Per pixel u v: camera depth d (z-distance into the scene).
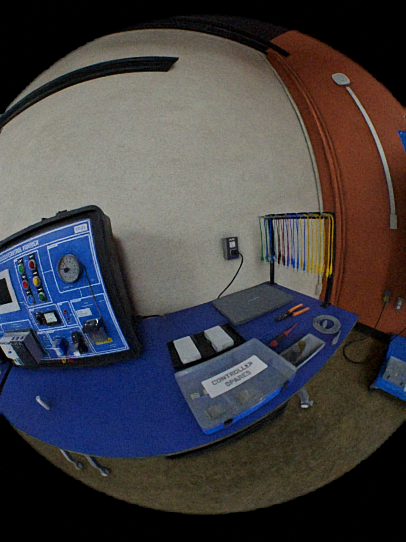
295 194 1.011
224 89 0.615
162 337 0.553
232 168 0.770
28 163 0.299
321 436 0.307
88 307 0.361
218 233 0.811
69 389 0.247
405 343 0.381
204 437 0.183
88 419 0.173
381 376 0.350
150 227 0.671
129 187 0.594
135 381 0.343
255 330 0.531
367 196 0.782
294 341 0.429
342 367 0.755
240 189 0.815
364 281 0.983
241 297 0.758
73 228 0.311
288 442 0.374
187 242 0.754
